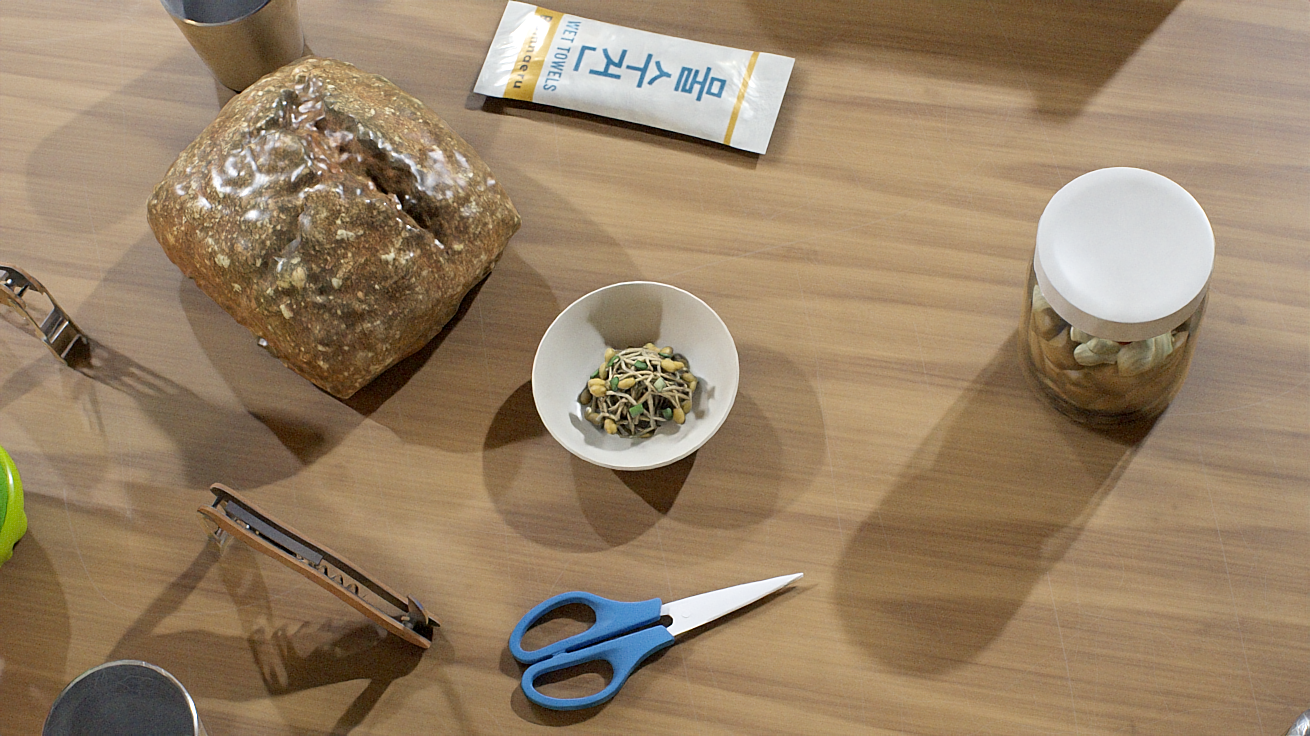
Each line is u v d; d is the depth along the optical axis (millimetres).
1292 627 1019
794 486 1069
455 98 1182
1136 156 1134
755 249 1128
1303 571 1030
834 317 1107
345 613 1059
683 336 1097
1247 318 1089
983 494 1060
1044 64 1163
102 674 979
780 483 1071
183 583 1072
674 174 1151
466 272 1087
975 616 1034
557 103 1166
